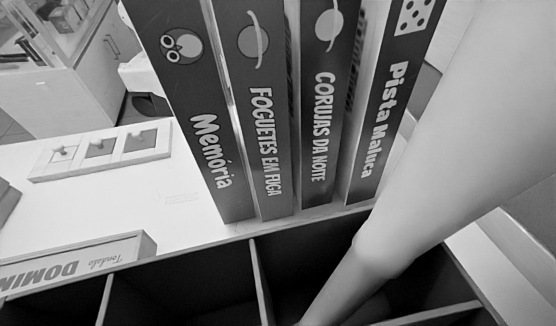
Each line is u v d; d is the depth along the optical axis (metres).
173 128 0.559
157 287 0.219
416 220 0.157
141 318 0.210
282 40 0.204
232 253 0.206
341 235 0.226
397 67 0.242
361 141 0.303
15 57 1.551
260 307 0.165
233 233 0.386
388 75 0.246
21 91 1.513
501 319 0.153
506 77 0.117
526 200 0.349
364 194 0.393
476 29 0.131
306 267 0.262
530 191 0.342
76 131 1.743
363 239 0.187
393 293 0.274
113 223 0.413
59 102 1.590
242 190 0.346
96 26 1.853
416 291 0.228
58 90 1.541
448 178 0.140
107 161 0.483
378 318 0.282
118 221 0.415
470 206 0.142
